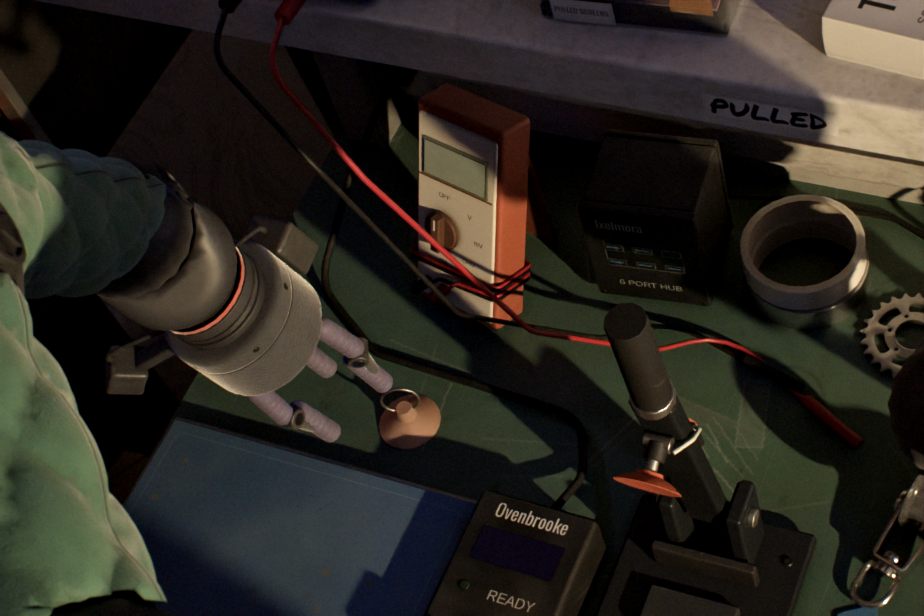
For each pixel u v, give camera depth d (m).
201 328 1.040
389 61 0.974
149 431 2.139
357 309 1.348
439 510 1.199
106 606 0.565
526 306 1.320
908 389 0.905
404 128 1.456
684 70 0.888
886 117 0.853
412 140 1.446
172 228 0.978
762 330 1.269
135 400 2.100
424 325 1.327
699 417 1.233
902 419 0.907
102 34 1.863
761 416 1.225
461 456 1.249
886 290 1.271
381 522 1.201
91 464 0.602
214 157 2.028
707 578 1.142
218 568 1.202
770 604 1.123
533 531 1.155
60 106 1.822
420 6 0.951
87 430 0.614
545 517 1.160
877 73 0.862
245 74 2.060
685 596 1.128
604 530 1.192
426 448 1.258
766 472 1.197
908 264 1.281
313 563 1.191
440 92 1.248
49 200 0.778
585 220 1.239
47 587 0.560
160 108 1.936
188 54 1.967
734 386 1.244
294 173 2.168
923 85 0.852
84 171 0.856
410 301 1.343
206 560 1.208
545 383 1.274
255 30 1.001
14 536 0.564
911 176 1.283
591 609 1.158
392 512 1.205
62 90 1.821
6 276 0.634
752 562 1.135
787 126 0.885
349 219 1.406
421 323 1.328
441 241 1.272
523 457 1.239
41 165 0.798
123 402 2.079
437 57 0.954
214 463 1.257
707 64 0.886
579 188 1.382
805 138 0.888
